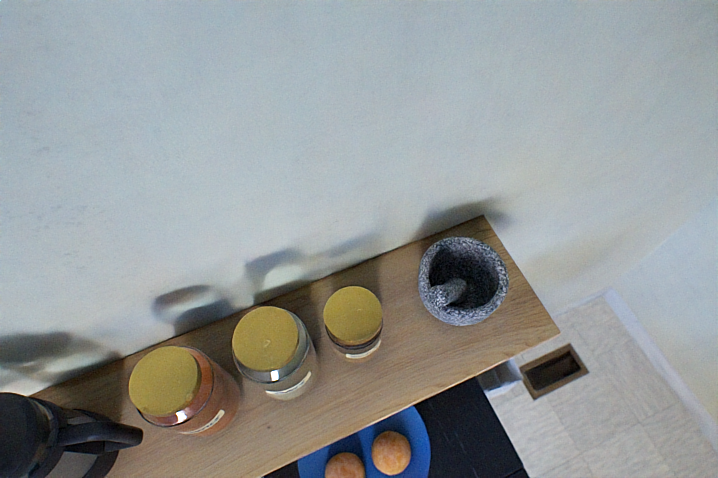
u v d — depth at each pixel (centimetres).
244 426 65.9
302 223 60.6
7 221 40.4
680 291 182.7
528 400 205.1
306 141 47.7
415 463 92.3
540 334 71.8
